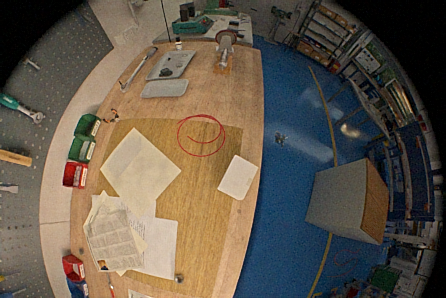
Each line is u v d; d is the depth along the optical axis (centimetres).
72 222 40.7
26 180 15.3
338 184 89.7
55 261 29.5
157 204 40.8
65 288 31.1
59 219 35.2
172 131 41.7
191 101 42.5
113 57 31.2
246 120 42.2
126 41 26.9
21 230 12.6
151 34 40.1
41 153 20.3
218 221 40.7
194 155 41.0
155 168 41.2
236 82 43.0
